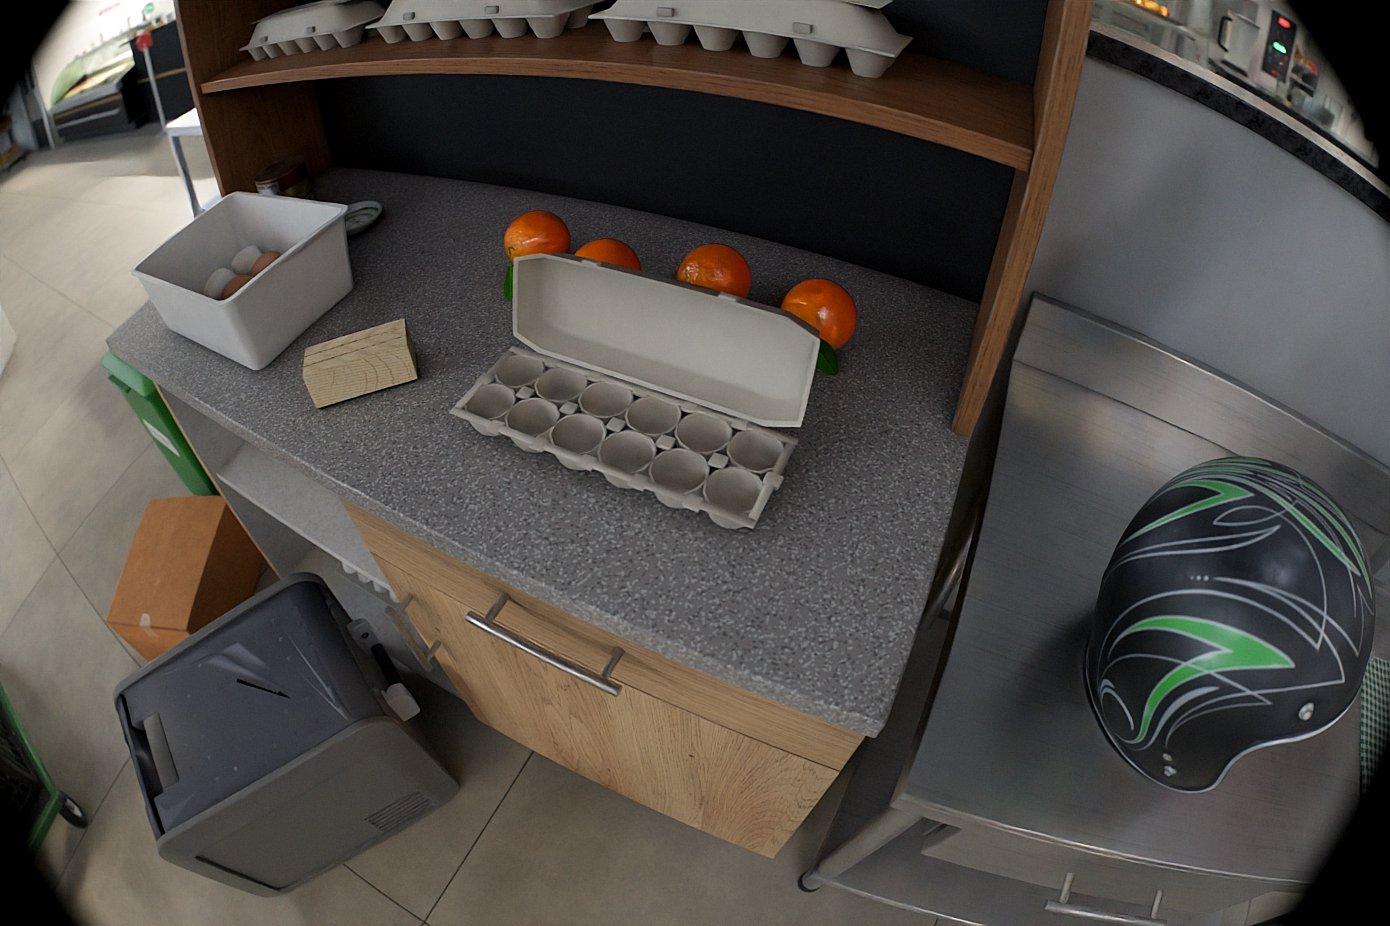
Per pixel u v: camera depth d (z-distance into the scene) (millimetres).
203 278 847
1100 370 768
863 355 734
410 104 962
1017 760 493
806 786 698
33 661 1263
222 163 901
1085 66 543
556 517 593
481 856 1127
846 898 1072
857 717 473
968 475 1025
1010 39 556
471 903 1059
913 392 696
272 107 944
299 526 1050
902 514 593
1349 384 561
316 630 981
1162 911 791
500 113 913
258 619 983
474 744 1285
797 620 527
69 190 4119
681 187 887
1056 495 680
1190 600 375
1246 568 343
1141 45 513
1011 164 458
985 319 599
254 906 979
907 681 1168
